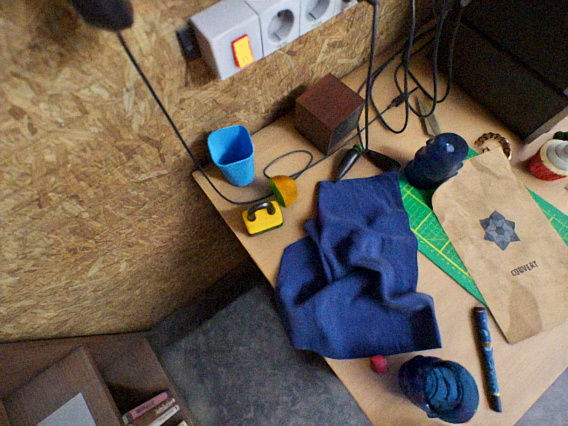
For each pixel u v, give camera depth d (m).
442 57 0.596
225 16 0.325
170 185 0.544
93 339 0.837
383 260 0.477
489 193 0.528
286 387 1.138
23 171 0.347
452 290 0.478
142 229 0.599
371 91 0.603
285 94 0.549
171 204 0.594
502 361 0.444
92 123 0.354
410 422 0.419
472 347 0.450
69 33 0.273
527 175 0.544
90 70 0.308
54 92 0.303
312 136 0.543
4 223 0.386
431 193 0.530
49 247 0.472
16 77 0.273
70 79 0.303
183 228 0.706
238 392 1.134
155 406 0.927
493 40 0.513
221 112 0.478
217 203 0.530
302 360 1.168
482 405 0.426
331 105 0.495
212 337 1.198
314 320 0.439
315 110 0.491
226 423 1.101
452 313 0.467
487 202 0.523
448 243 0.500
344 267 0.485
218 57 0.335
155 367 1.092
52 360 0.748
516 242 0.499
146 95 0.370
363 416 1.106
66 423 0.729
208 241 0.868
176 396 1.061
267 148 0.567
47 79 0.290
